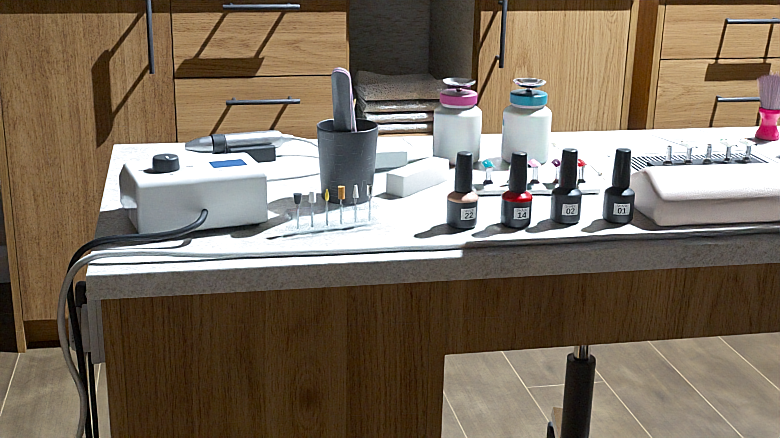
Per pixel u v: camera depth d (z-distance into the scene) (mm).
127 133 2398
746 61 2692
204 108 2414
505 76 2527
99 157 2404
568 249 1059
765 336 2691
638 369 2499
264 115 2445
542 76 2545
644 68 2692
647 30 2665
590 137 1503
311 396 1075
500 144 1455
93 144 2392
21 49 2296
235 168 1090
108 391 1031
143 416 1046
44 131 2362
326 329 1054
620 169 1123
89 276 969
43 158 2380
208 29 2359
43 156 2379
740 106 2730
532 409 2304
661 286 1120
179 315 1019
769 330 1165
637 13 2540
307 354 1059
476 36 2503
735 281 1136
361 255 1031
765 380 2458
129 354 1022
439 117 1333
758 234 1115
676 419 2275
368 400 1089
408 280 1032
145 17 2325
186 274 986
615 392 2387
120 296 981
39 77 2322
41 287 2475
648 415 2289
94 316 1221
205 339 1033
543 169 1339
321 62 2431
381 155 1310
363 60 2929
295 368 1061
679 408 2322
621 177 1125
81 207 2432
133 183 1050
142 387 1036
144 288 983
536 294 1095
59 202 2419
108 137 2393
